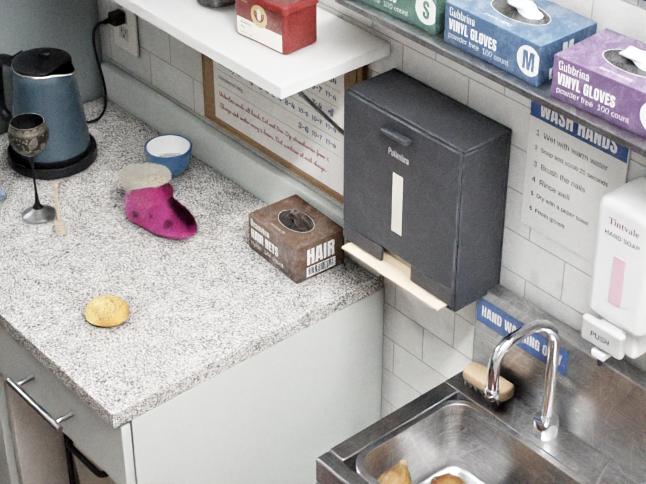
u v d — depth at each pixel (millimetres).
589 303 2137
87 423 2484
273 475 2711
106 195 2889
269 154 2801
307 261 2636
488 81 2272
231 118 2854
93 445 2500
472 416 2439
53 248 2736
